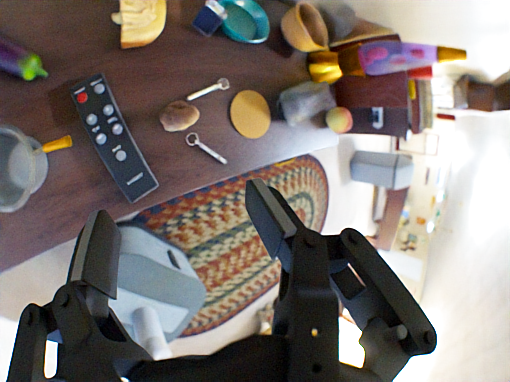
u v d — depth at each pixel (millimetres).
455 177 2713
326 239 63
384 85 378
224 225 992
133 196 190
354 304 53
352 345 2437
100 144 148
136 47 147
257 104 300
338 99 523
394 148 4792
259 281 1351
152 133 204
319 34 289
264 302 1507
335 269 63
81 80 117
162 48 171
